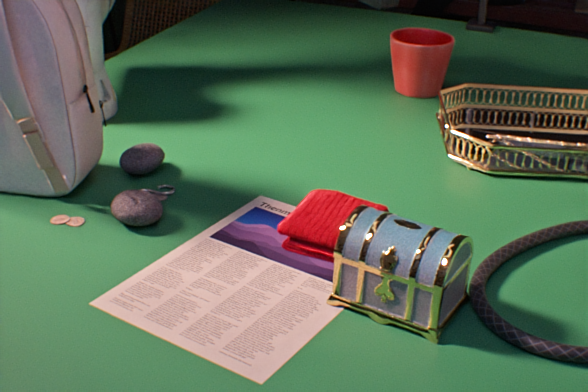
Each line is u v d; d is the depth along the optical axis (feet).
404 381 2.367
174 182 3.490
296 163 3.701
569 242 3.129
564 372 2.414
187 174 3.564
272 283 2.814
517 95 4.630
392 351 2.494
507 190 3.522
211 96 4.443
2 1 2.962
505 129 4.070
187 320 2.603
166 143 3.857
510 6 8.548
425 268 2.486
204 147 3.829
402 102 4.454
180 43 5.320
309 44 5.380
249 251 2.999
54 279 2.784
